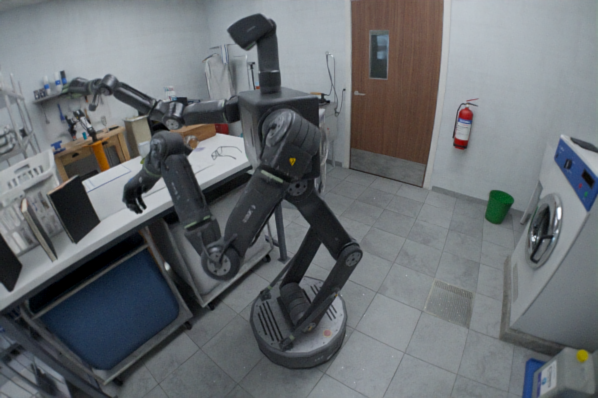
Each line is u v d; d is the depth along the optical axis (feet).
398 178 9.563
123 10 8.020
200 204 1.724
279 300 4.097
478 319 4.213
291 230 7.287
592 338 2.439
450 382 3.229
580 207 2.414
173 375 3.535
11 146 3.084
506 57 5.492
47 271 1.890
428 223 7.212
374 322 4.549
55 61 6.522
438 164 8.341
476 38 5.783
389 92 8.288
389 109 8.577
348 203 8.415
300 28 9.062
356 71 8.640
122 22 8.228
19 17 4.591
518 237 6.188
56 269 1.983
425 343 3.991
